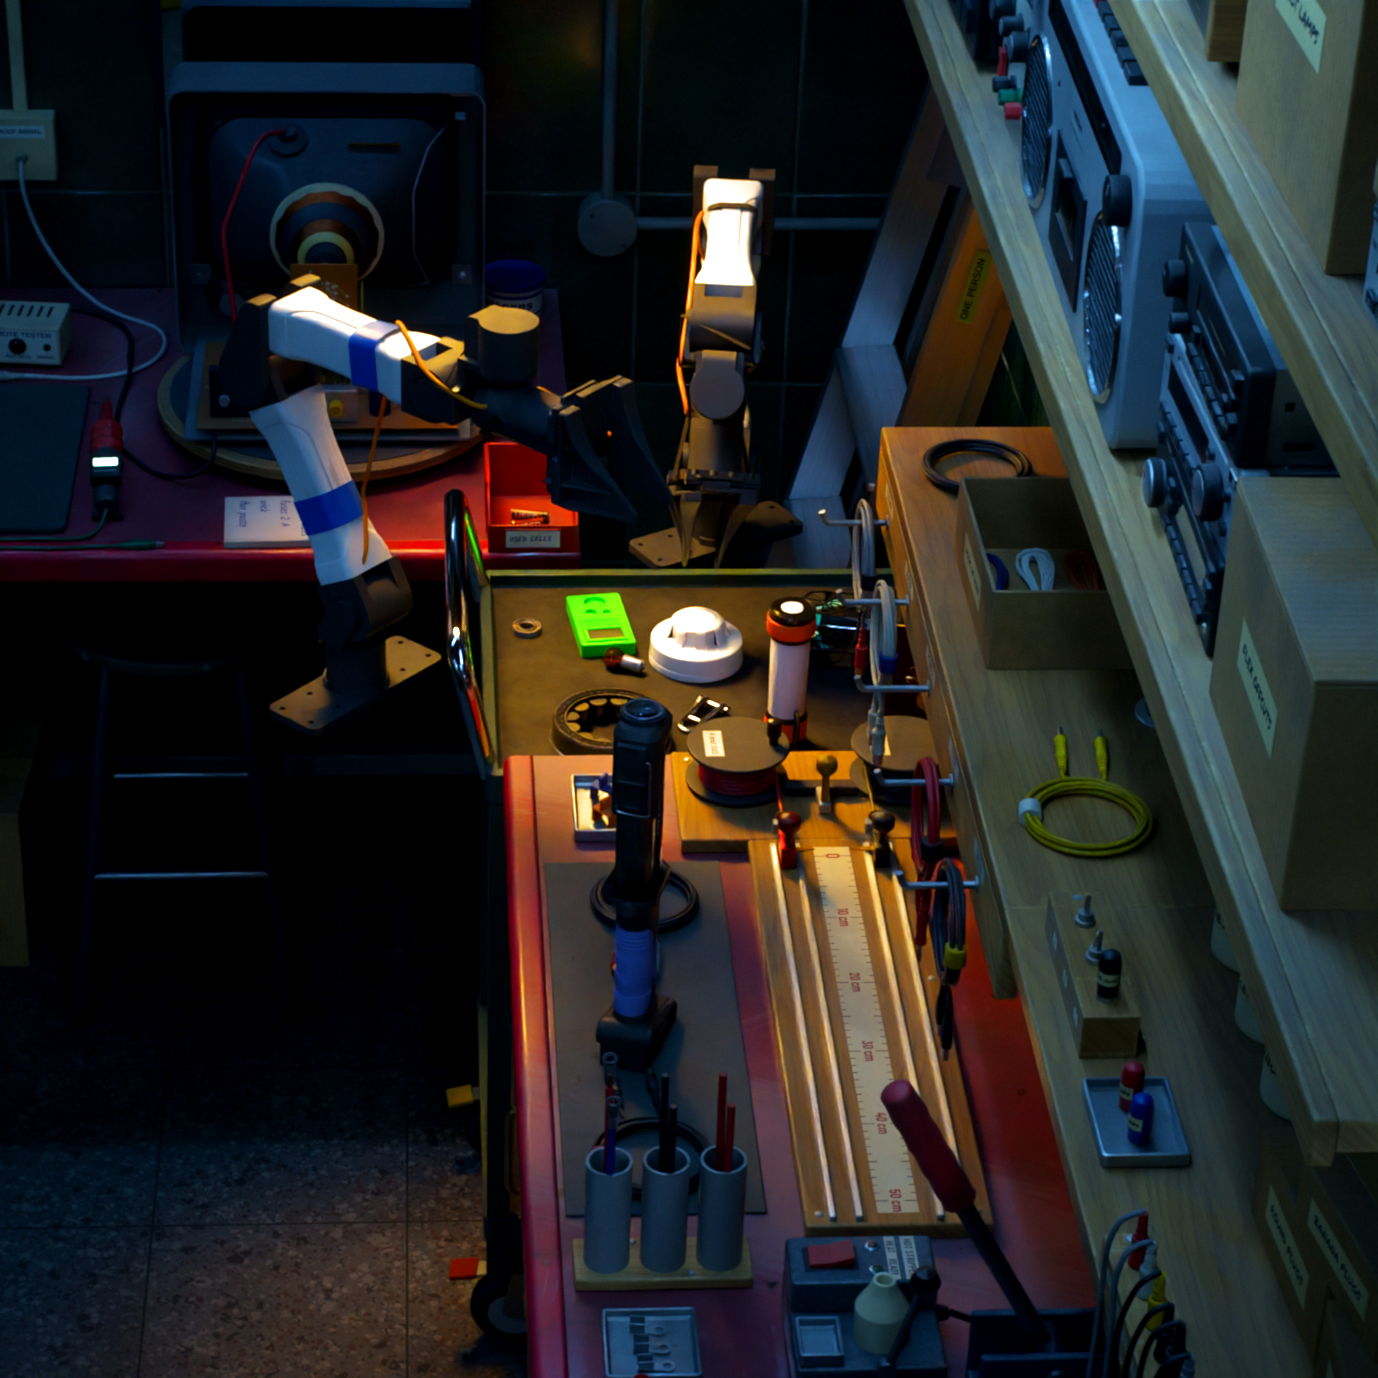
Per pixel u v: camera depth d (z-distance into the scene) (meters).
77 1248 4.036
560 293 4.462
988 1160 2.892
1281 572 1.670
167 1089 4.296
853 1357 2.616
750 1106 2.940
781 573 3.840
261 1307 3.960
